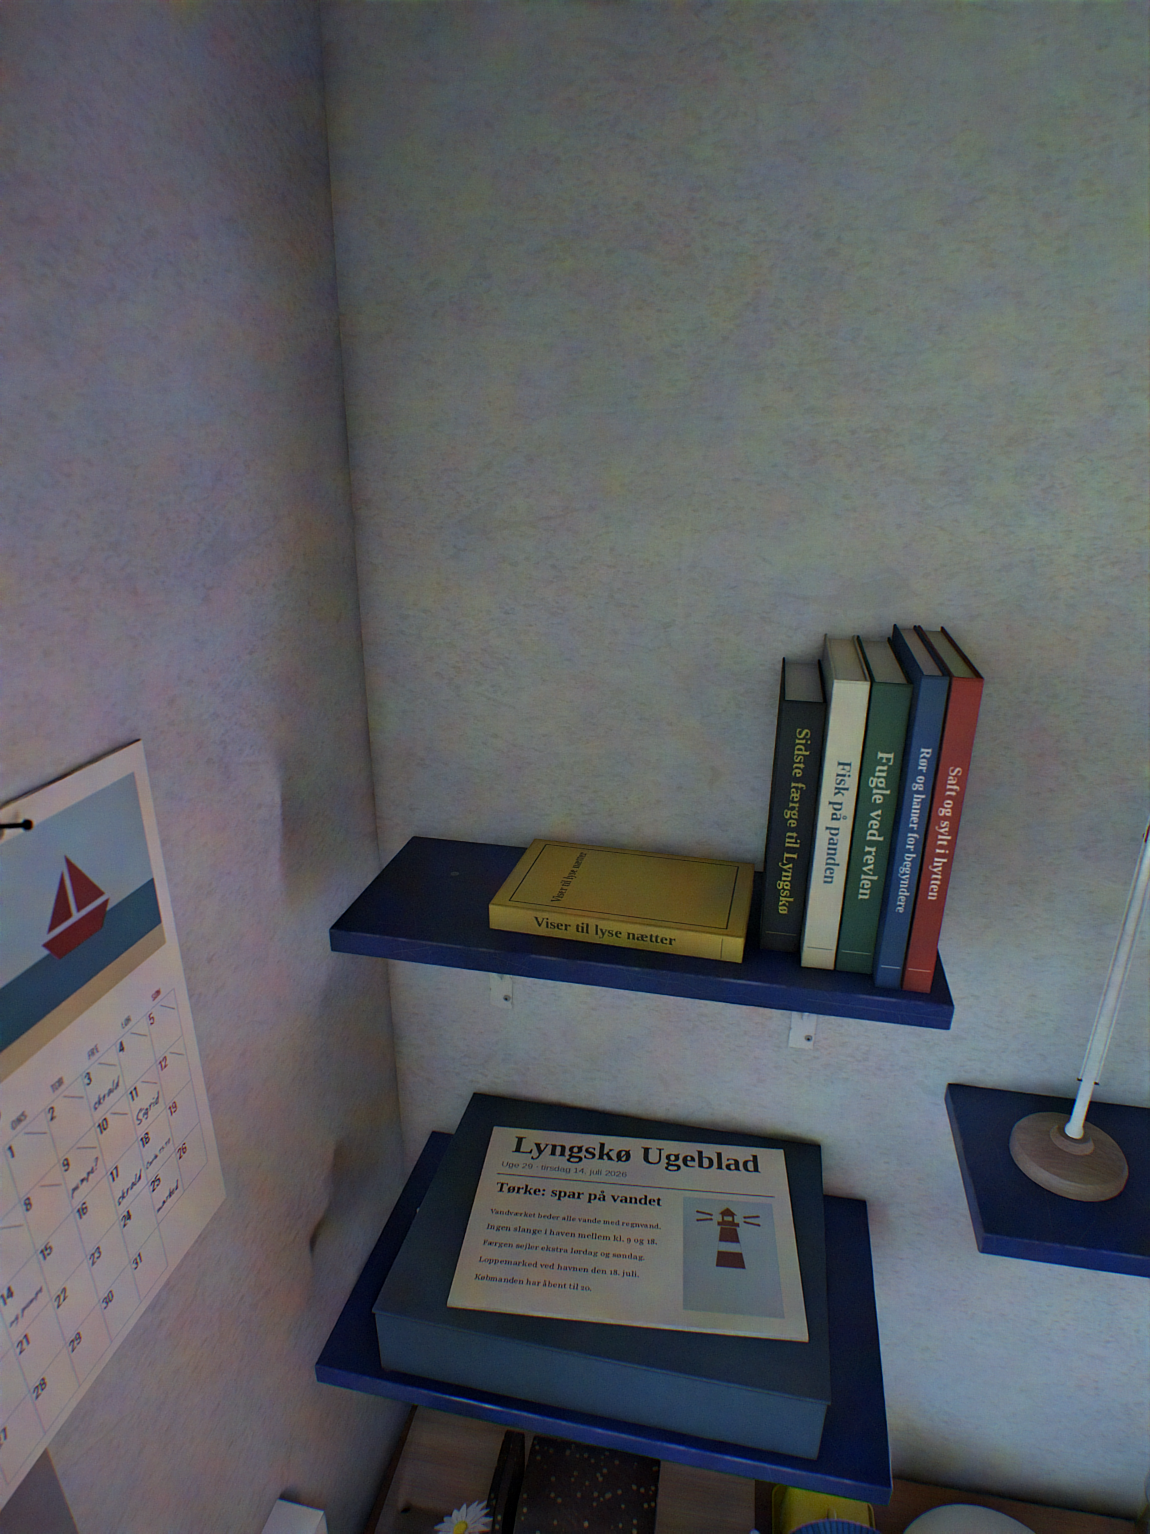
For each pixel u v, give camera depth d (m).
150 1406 0.551
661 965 0.629
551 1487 0.853
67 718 0.444
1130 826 0.687
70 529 0.435
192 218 0.500
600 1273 0.706
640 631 0.715
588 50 0.583
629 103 0.590
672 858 0.738
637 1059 0.861
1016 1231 0.646
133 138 0.448
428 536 0.724
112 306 0.447
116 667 0.476
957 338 0.598
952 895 0.737
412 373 0.681
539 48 0.589
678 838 0.771
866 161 0.574
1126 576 0.627
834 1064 0.817
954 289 0.589
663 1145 0.835
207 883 0.574
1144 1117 0.754
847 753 0.569
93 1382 0.497
